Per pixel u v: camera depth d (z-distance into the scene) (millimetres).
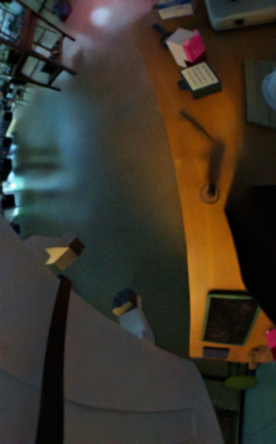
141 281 1518
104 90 1192
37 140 2134
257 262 129
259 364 817
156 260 1357
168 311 1423
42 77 1798
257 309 292
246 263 88
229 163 287
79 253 84
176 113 316
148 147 1137
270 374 536
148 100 1010
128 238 1472
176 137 336
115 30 839
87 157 1525
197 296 407
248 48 141
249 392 721
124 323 92
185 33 146
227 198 310
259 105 190
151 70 301
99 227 1662
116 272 1692
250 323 309
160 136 1059
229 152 279
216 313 368
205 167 320
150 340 76
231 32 138
